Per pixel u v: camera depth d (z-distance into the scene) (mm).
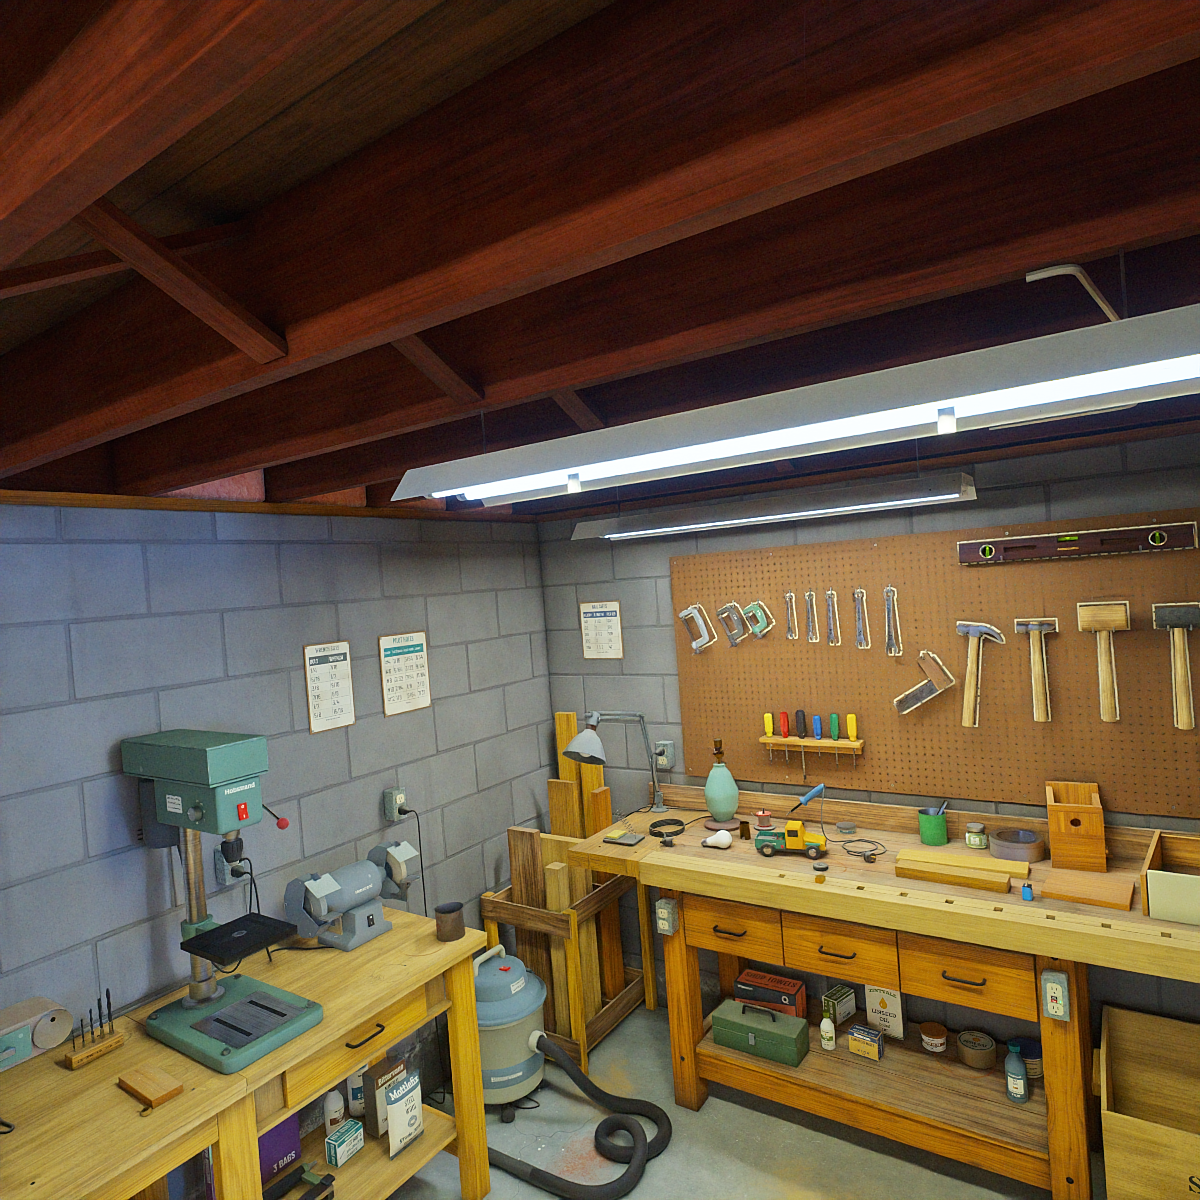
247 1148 1758
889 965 2270
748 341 1152
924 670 2602
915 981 2231
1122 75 568
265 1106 1839
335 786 2604
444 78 871
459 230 904
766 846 2574
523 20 791
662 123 752
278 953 2318
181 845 1983
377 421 1596
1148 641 2288
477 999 2707
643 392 1708
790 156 684
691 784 3195
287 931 1900
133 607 2106
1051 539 2374
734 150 712
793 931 2430
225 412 1899
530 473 1244
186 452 2007
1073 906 2056
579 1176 2414
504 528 3383
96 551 2038
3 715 1851
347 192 1009
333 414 1673
